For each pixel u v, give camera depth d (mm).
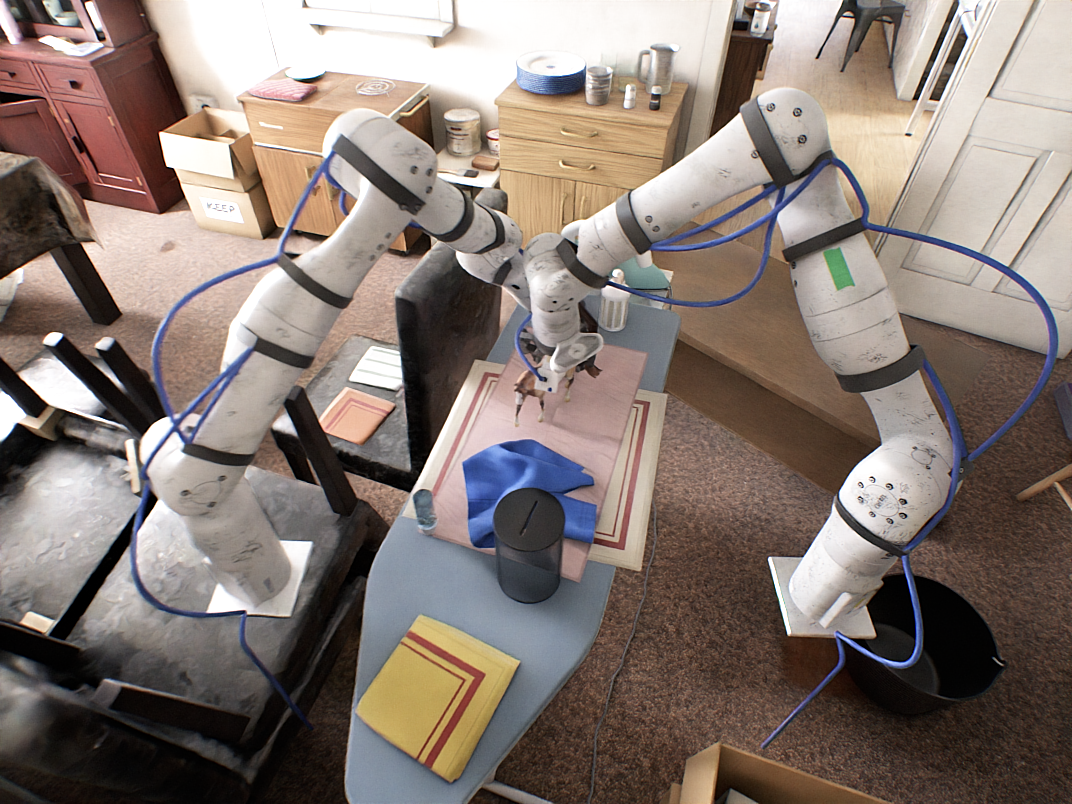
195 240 3256
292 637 1180
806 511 2092
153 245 3226
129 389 1189
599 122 2326
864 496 731
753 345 2001
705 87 2494
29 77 3060
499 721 828
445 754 792
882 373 686
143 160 3248
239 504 812
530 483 1064
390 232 686
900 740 1607
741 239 3242
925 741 1604
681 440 2308
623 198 750
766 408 2194
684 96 2557
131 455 1425
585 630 913
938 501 689
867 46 5344
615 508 1058
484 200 1408
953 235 2501
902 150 3958
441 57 2773
